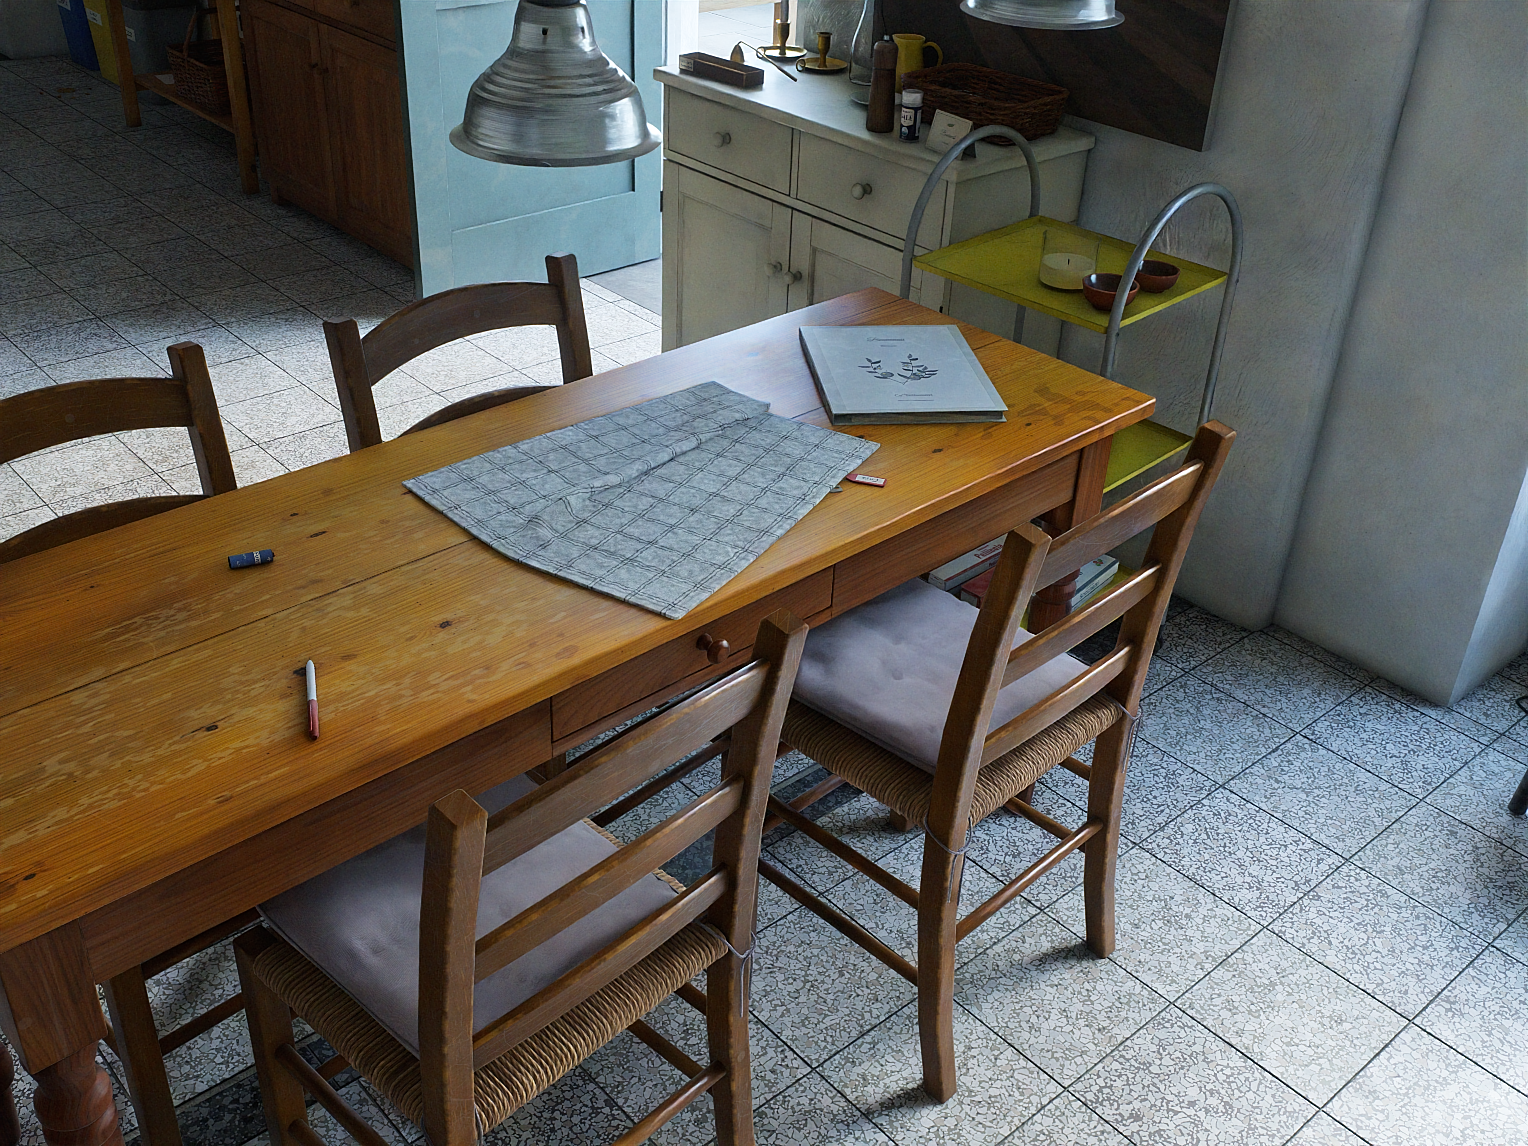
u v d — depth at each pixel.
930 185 2.634
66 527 1.945
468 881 1.270
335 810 1.511
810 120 3.058
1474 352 2.692
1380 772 2.780
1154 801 2.683
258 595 1.705
